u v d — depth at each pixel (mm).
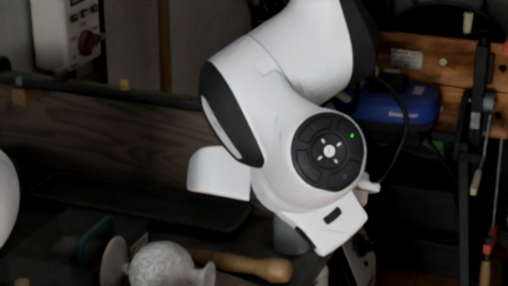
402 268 3097
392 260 3103
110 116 1504
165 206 1494
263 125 917
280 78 926
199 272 1212
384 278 3040
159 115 1472
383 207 3059
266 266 1285
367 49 958
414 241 2936
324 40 943
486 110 2589
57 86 1451
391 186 3025
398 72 2603
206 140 1458
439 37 2646
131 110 1487
